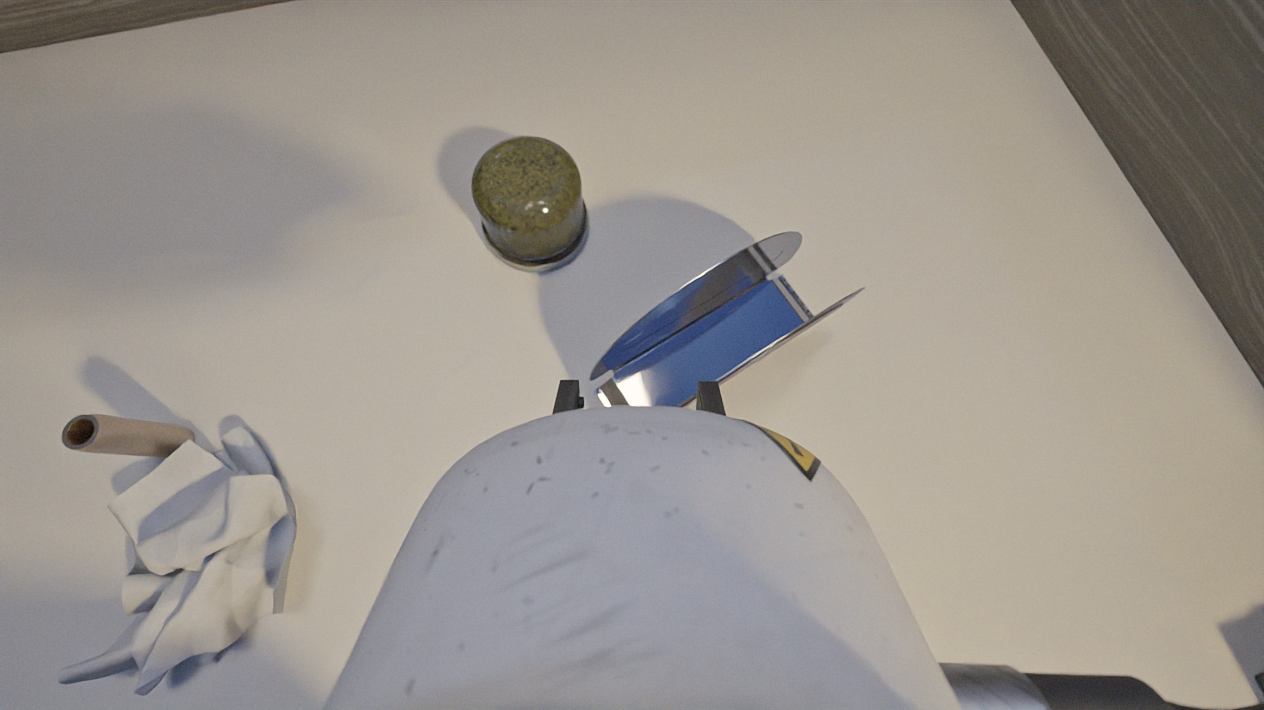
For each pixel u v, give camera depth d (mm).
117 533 333
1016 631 334
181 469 330
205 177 411
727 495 61
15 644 313
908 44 476
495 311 386
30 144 415
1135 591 344
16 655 312
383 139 427
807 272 405
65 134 419
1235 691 328
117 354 367
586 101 445
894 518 352
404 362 373
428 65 451
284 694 311
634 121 441
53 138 417
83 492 340
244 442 337
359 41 456
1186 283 413
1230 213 382
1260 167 360
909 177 434
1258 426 380
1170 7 385
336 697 51
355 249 397
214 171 413
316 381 367
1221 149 378
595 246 405
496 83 448
